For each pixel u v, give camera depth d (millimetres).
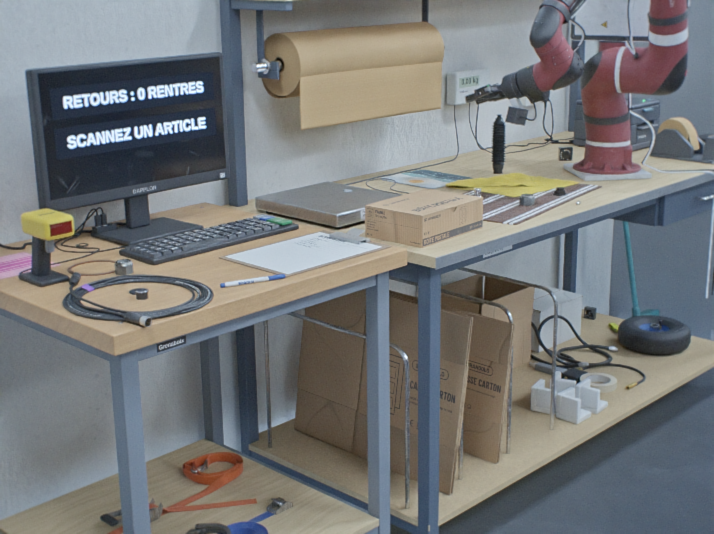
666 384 3622
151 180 2644
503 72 3904
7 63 2525
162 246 2473
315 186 3067
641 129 3780
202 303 2112
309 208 2806
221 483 2838
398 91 3196
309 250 2486
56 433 2808
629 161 3352
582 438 3238
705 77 4229
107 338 1969
